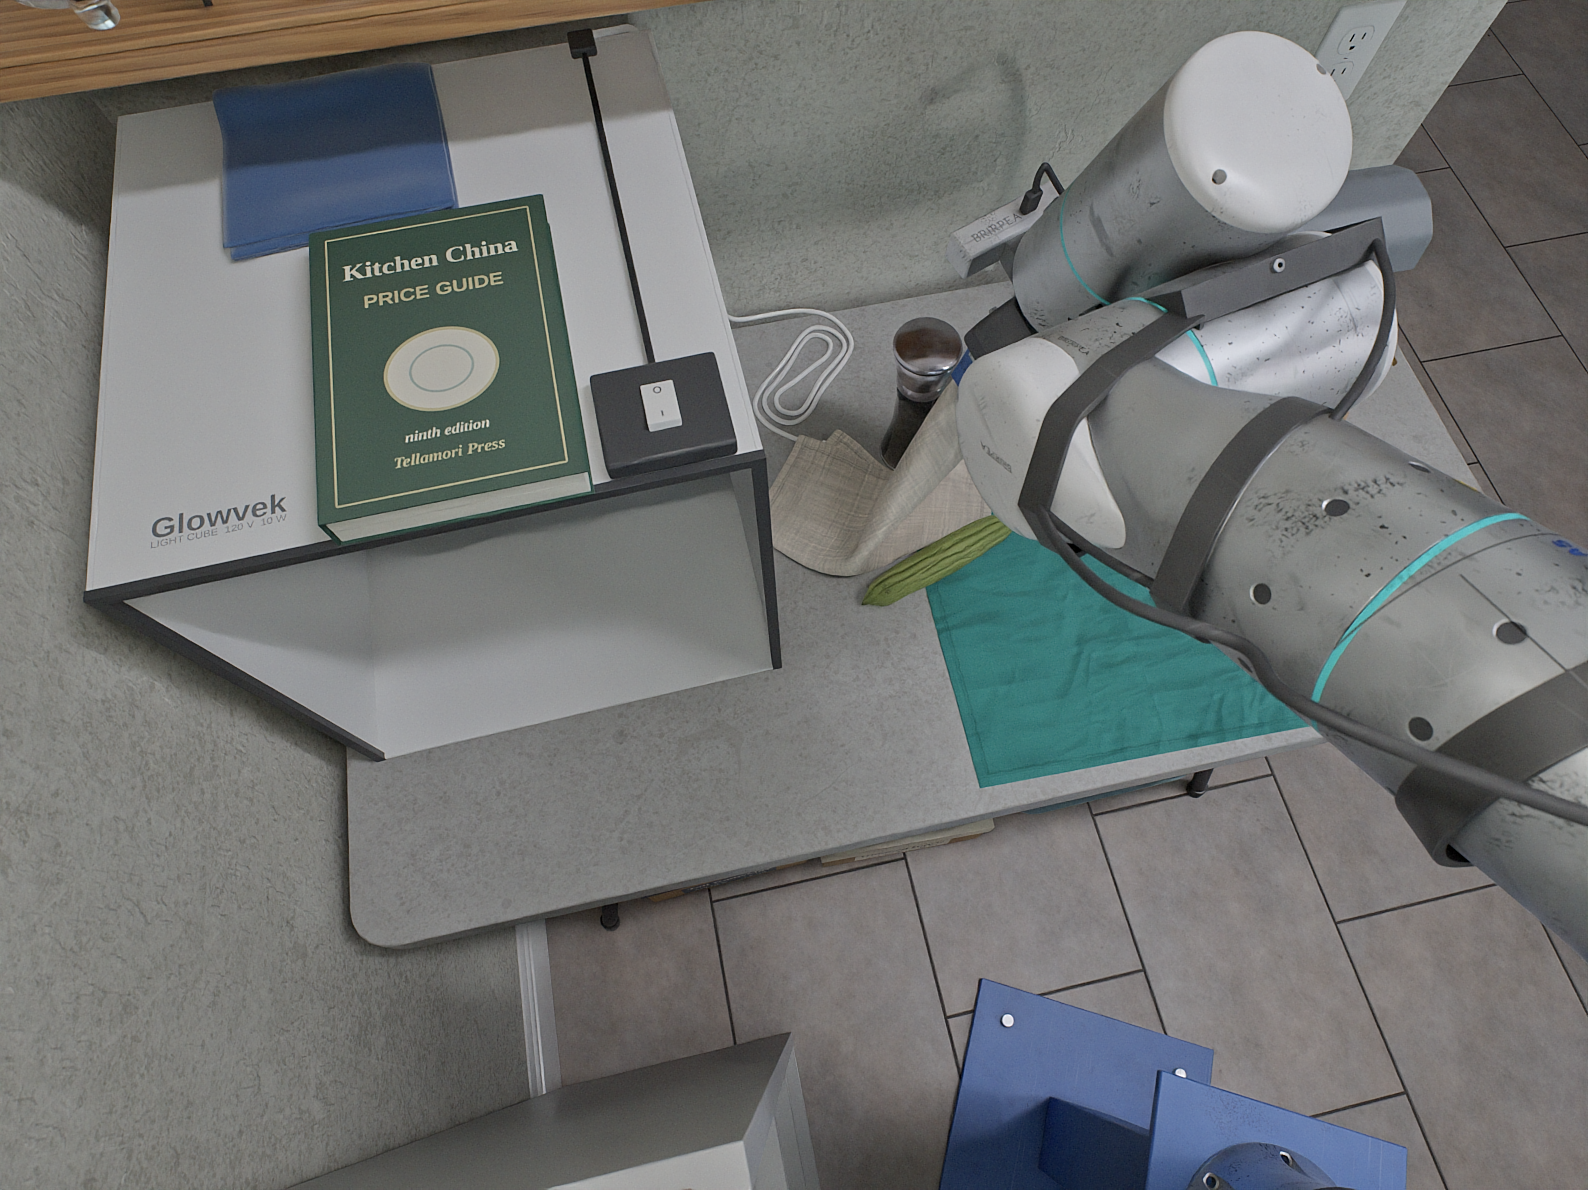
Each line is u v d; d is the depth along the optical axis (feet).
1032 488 1.422
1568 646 0.911
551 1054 4.679
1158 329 1.438
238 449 1.894
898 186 3.268
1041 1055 4.769
